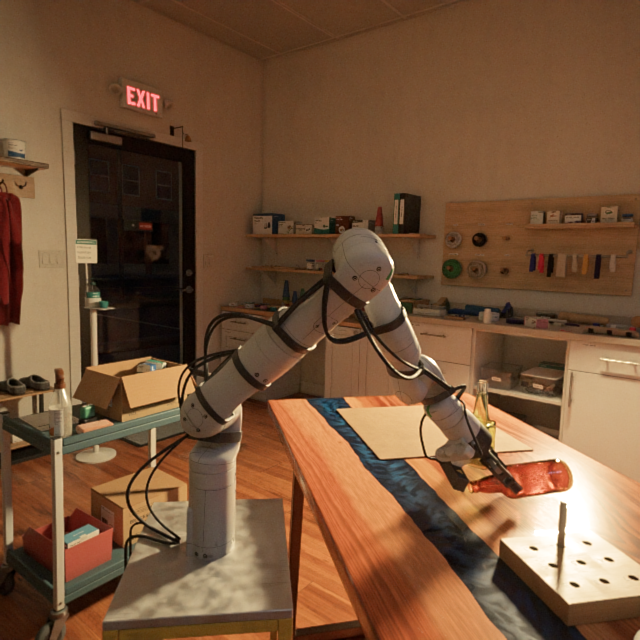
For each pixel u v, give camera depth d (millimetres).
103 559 1838
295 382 4692
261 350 886
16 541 2259
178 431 3625
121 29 3647
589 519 1048
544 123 3305
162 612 851
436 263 3830
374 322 935
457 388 1039
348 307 842
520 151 3405
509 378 3381
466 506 1081
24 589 1950
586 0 3121
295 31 4072
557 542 885
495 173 3515
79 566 1765
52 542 1758
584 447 2774
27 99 3216
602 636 728
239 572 958
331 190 4374
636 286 3064
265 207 4866
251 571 962
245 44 4369
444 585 821
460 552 913
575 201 3208
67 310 3524
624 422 2650
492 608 773
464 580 836
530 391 3046
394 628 725
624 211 3055
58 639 1659
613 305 3143
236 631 859
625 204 3049
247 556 1008
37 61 3243
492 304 3594
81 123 3469
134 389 1843
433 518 1027
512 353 3510
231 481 1003
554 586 777
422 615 752
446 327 3205
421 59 3786
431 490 1149
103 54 3562
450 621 742
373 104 4060
